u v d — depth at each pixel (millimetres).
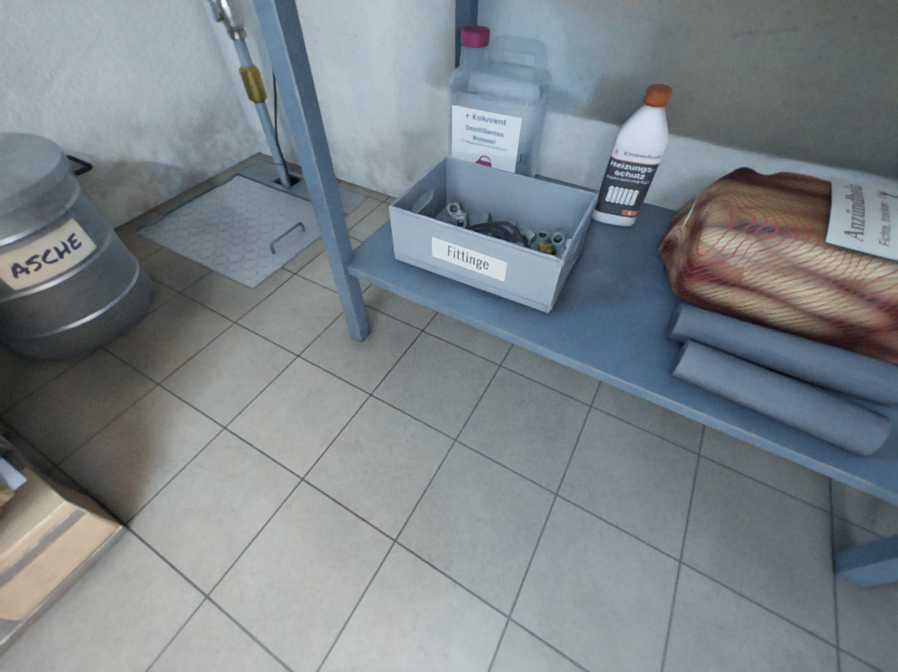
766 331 577
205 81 1269
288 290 1033
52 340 855
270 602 602
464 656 561
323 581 619
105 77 1061
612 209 812
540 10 787
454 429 780
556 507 686
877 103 651
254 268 1097
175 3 1131
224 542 655
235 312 984
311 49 1106
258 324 958
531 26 812
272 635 577
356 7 966
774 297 610
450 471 727
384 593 608
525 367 874
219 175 1405
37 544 548
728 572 626
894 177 697
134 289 943
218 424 790
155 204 1277
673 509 684
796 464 735
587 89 835
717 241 620
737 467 731
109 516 654
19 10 900
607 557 638
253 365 881
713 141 787
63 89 1003
